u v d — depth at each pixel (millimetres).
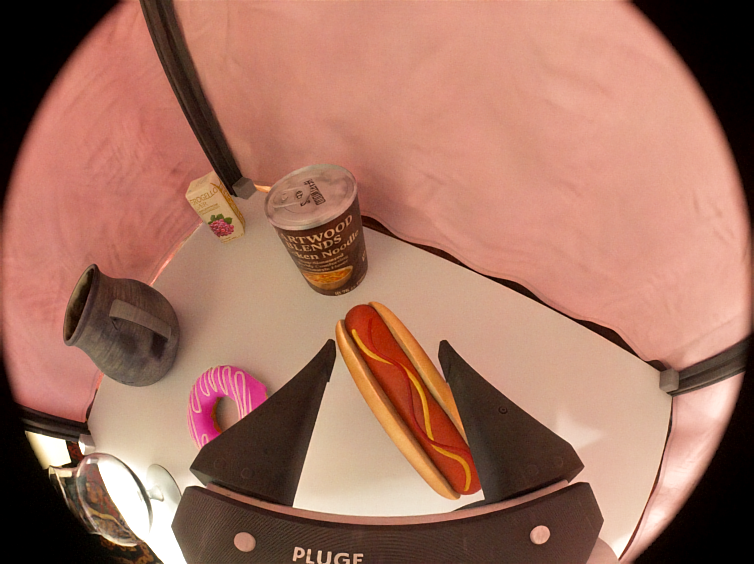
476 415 82
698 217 51
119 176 171
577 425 161
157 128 191
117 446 147
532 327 221
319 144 222
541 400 182
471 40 85
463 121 138
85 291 130
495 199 174
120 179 174
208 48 141
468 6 64
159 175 227
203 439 148
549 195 141
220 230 274
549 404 179
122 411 176
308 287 260
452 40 89
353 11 95
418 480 160
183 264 292
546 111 94
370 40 113
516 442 64
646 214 90
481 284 250
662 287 115
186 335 236
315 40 120
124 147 156
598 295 173
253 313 247
